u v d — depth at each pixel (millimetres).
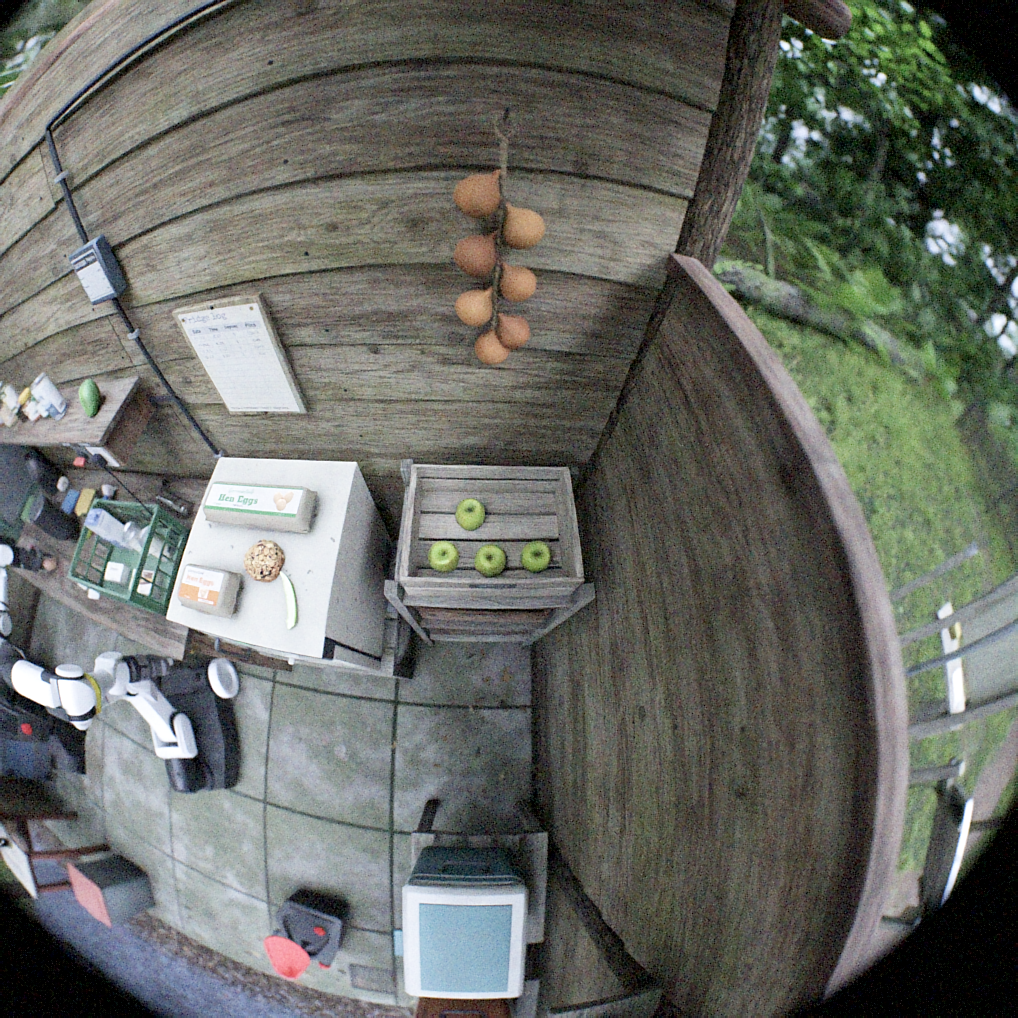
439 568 804
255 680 1390
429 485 947
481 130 362
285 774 1135
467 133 366
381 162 395
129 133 240
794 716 220
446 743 1309
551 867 738
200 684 1164
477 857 686
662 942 174
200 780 870
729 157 333
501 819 1093
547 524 929
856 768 103
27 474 897
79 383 687
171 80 202
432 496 968
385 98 319
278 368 678
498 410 839
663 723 475
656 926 214
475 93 319
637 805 455
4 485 733
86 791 652
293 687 1400
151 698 890
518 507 956
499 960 317
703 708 381
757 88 226
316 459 1010
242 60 221
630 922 272
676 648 487
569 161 391
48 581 732
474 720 1377
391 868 909
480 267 474
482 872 587
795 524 290
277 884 739
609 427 876
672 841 320
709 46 201
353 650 847
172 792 909
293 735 1259
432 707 1407
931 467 2331
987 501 1881
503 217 475
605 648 788
